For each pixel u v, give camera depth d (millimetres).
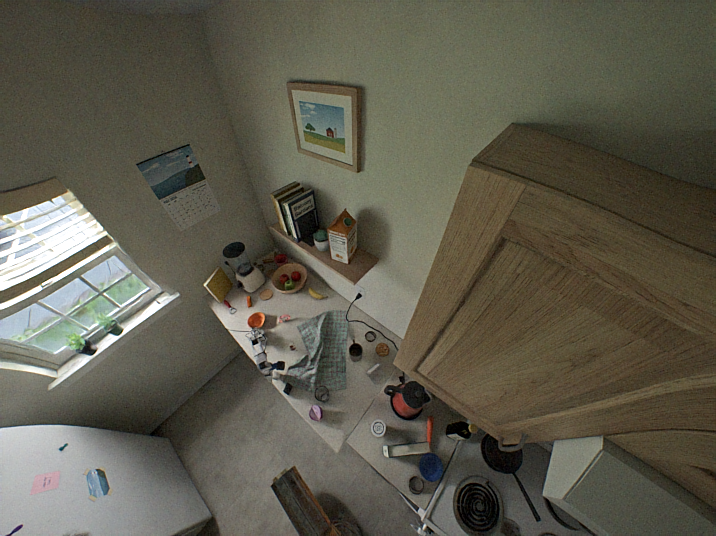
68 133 641
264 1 571
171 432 1606
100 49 606
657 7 222
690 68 230
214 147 1141
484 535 726
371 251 1021
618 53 259
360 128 662
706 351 179
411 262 888
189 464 1469
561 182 226
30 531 613
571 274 244
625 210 193
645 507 285
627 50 252
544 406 404
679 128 260
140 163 893
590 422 339
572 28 274
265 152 1102
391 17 426
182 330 1497
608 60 270
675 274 165
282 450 1599
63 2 526
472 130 478
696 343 182
